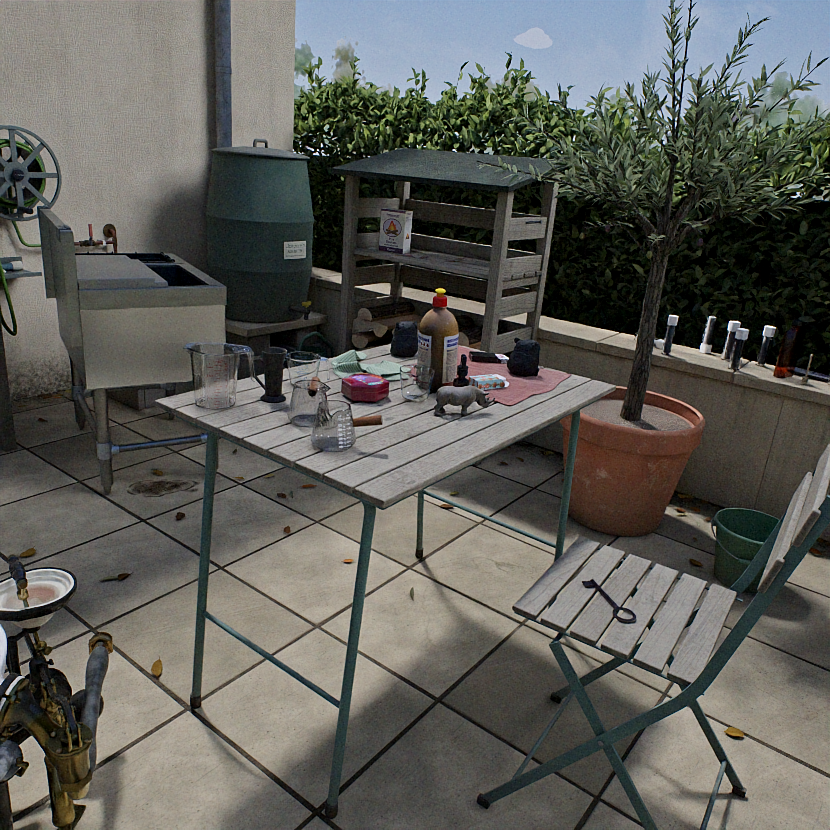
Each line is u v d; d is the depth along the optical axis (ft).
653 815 4.715
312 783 4.748
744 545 7.132
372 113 13.088
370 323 10.633
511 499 8.990
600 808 4.732
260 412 4.563
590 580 4.513
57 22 9.904
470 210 10.395
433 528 8.135
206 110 12.096
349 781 4.790
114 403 11.074
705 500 9.375
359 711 5.389
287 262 11.504
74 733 3.339
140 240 11.781
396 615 6.547
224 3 11.478
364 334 10.874
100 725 5.069
